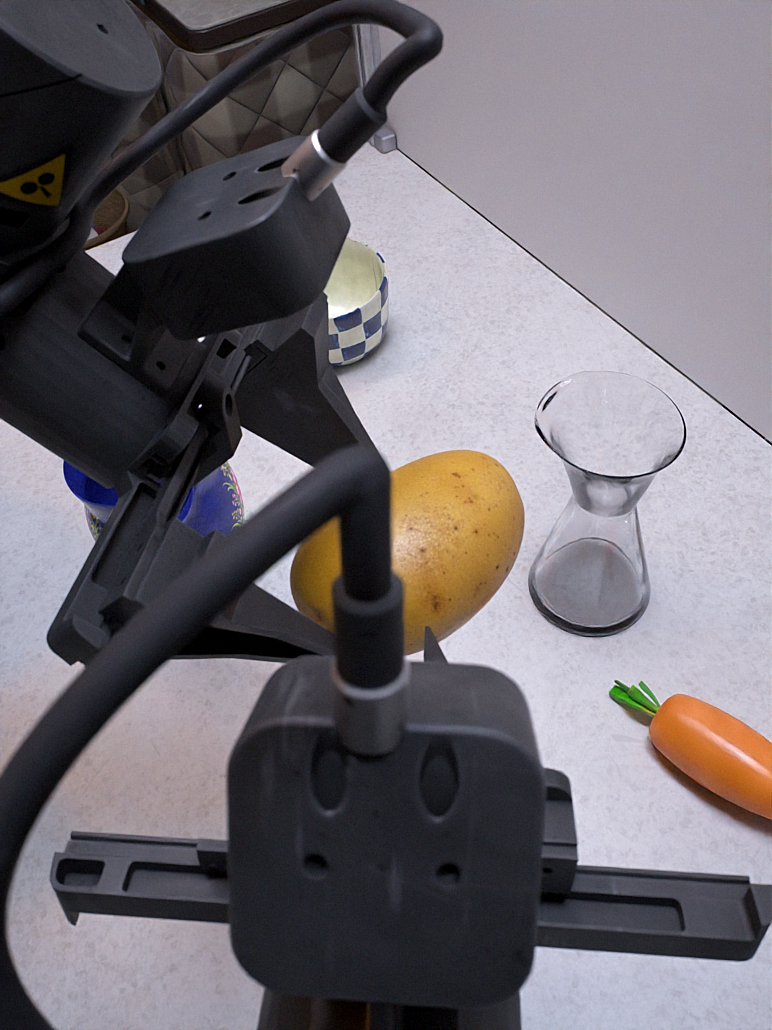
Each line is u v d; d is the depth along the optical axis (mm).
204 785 511
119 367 248
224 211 205
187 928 462
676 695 486
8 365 239
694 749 462
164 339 257
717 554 578
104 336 243
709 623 546
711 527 592
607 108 624
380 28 855
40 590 612
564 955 437
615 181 652
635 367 695
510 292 769
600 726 511
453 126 819
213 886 211
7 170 203
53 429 252
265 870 128
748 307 591
